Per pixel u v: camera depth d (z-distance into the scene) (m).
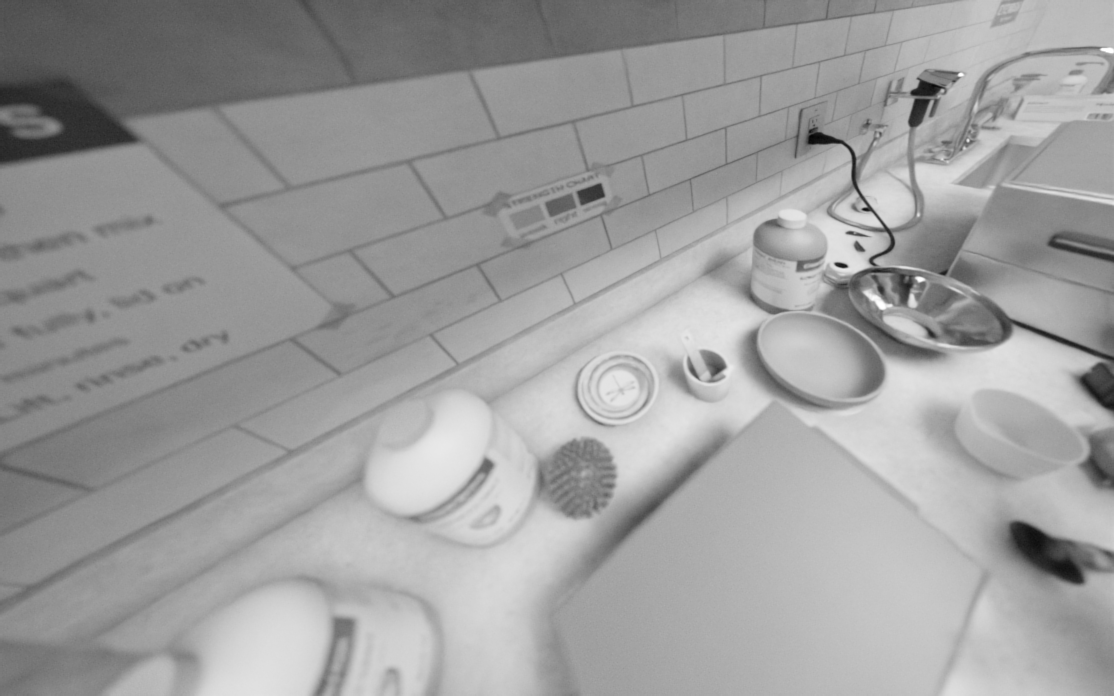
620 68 0.334
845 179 0.749
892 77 0.698
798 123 0.563
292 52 0.204
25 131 0.163
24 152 0.165
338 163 0.238
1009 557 0.241
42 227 0.177
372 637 0.191
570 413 0.380
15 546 0.224
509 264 0.353
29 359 0.193
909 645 0.166
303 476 0.307
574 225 0.383
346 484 0.337
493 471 0.249
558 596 0.252
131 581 0.262
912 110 0.706
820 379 0.371
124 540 0.257
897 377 0.369
